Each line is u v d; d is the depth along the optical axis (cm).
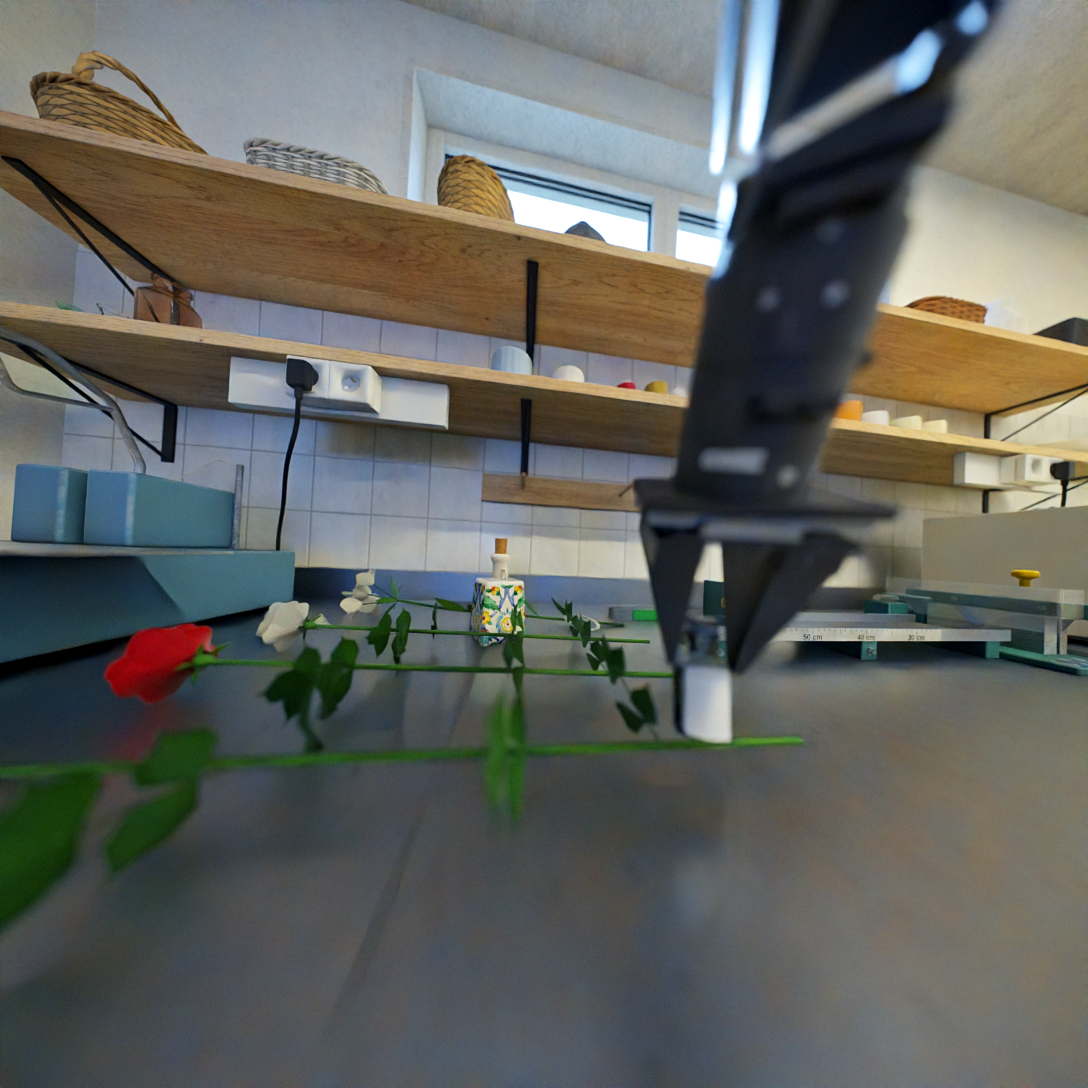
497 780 10.5
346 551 66.3
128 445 42.2
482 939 9.1
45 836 8.6
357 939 9.0
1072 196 98.9
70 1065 6.6
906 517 90.6
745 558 14.9
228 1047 7.0
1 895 8.0
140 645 19.8
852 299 8.1
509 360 54.8
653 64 76.5
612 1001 8.0
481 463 71.0
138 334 40.2
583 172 85.7
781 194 7.7
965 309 66.5
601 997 8.1
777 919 10.0
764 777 16.6
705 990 8.3
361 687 24.9
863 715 24.2
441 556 69.5
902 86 7.1
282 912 9.6
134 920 9.2
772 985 8.4
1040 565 58.0
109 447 59.7
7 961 8.2
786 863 11.9
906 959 9.1
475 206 51.3
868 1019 7.9
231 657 29.9
